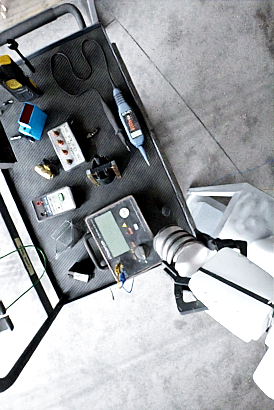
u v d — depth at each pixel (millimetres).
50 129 579
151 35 1397
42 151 581
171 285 1448
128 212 513
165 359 1465
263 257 594
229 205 706
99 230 519
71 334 1467
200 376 1467
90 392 1480
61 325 1465
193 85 1404
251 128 1409
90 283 591
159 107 1412
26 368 1479
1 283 1461
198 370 1466
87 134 578
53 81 575
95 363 1472
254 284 238
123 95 552
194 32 1393
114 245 519
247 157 1416
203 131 1413
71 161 544
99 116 576
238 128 1410
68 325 1465
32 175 583
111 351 1468
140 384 1473
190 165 1421
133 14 1393
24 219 583
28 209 586
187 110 1410
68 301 591
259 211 666
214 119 1410
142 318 1457
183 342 1460
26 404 1488
